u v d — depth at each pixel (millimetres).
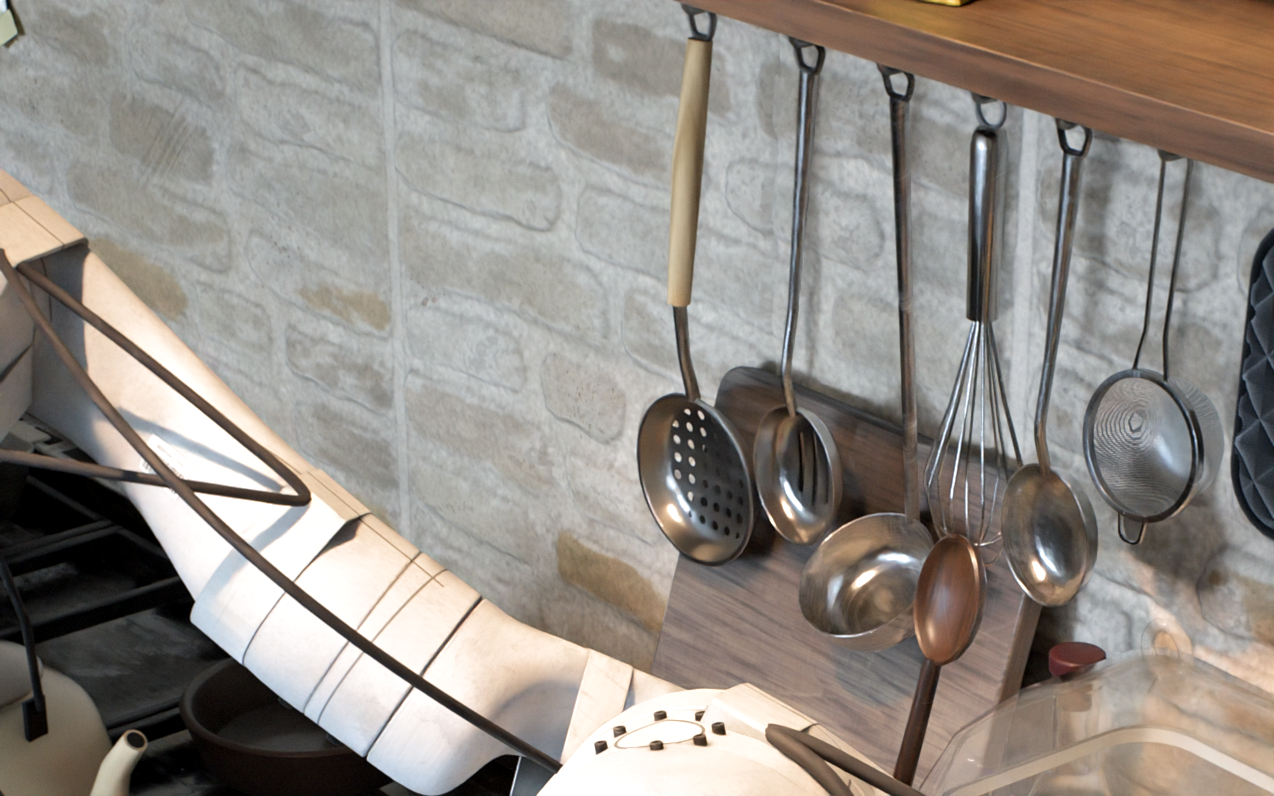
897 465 1982
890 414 2016
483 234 2272
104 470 1124
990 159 1773
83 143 2635
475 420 2342
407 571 1168
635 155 2123
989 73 1411
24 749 1999
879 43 1455
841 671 2018
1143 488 1879
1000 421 1838
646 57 2085
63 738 2019
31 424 2759
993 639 1932
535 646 1178
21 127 2704
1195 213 1784
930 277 1954
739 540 2052
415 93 2276
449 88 2246
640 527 2232
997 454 1882
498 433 2324
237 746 2163
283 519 1158
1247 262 1765
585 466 2260
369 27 2300
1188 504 1855
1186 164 1784
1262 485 1699
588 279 2197
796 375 2075
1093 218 1839
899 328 1888
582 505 2277
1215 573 1849
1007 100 1408
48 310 1184
